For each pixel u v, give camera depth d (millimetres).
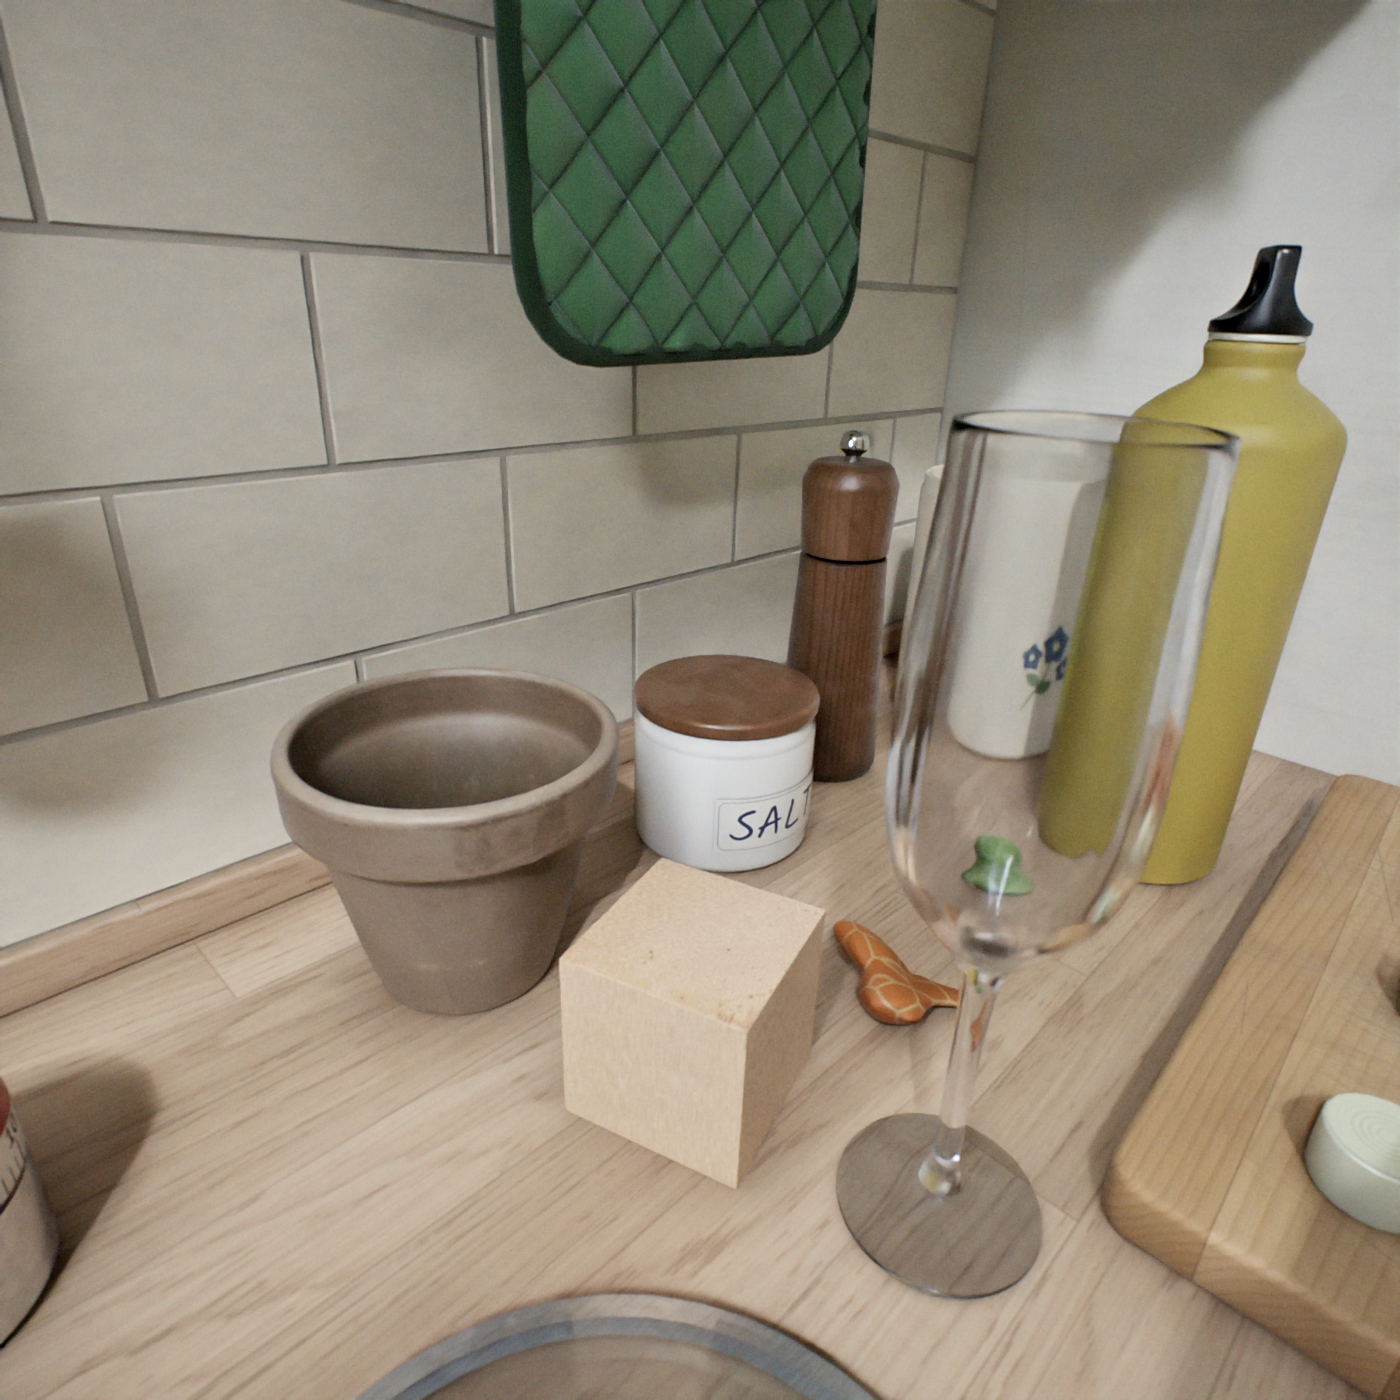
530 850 275
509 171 290
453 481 377
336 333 326
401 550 370
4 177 250
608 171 311
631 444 439
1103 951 367
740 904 288
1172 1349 226
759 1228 252
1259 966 331
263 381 313
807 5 351
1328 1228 236
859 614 453
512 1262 240
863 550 440
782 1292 235
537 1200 257
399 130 320
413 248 336
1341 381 470
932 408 620
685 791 391
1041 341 571
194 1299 228
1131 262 523
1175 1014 335
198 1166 263
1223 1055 290
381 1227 248
